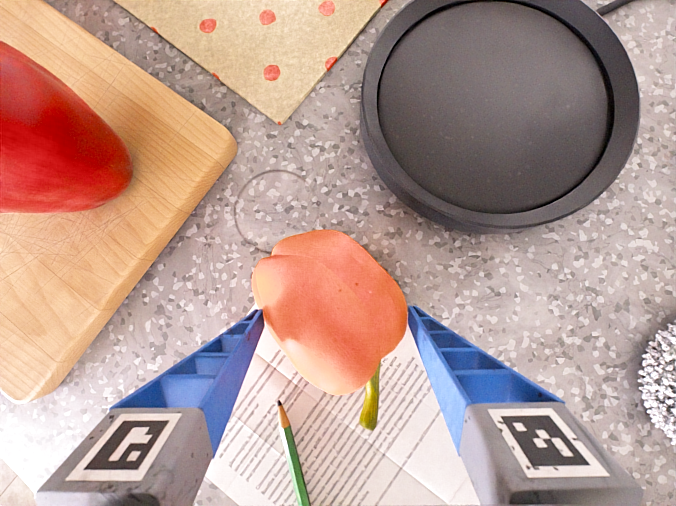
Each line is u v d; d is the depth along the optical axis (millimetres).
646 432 177
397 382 186
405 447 182
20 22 209
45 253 188
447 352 104
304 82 210
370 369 123
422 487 178
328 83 212
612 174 174
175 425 75
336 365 118
